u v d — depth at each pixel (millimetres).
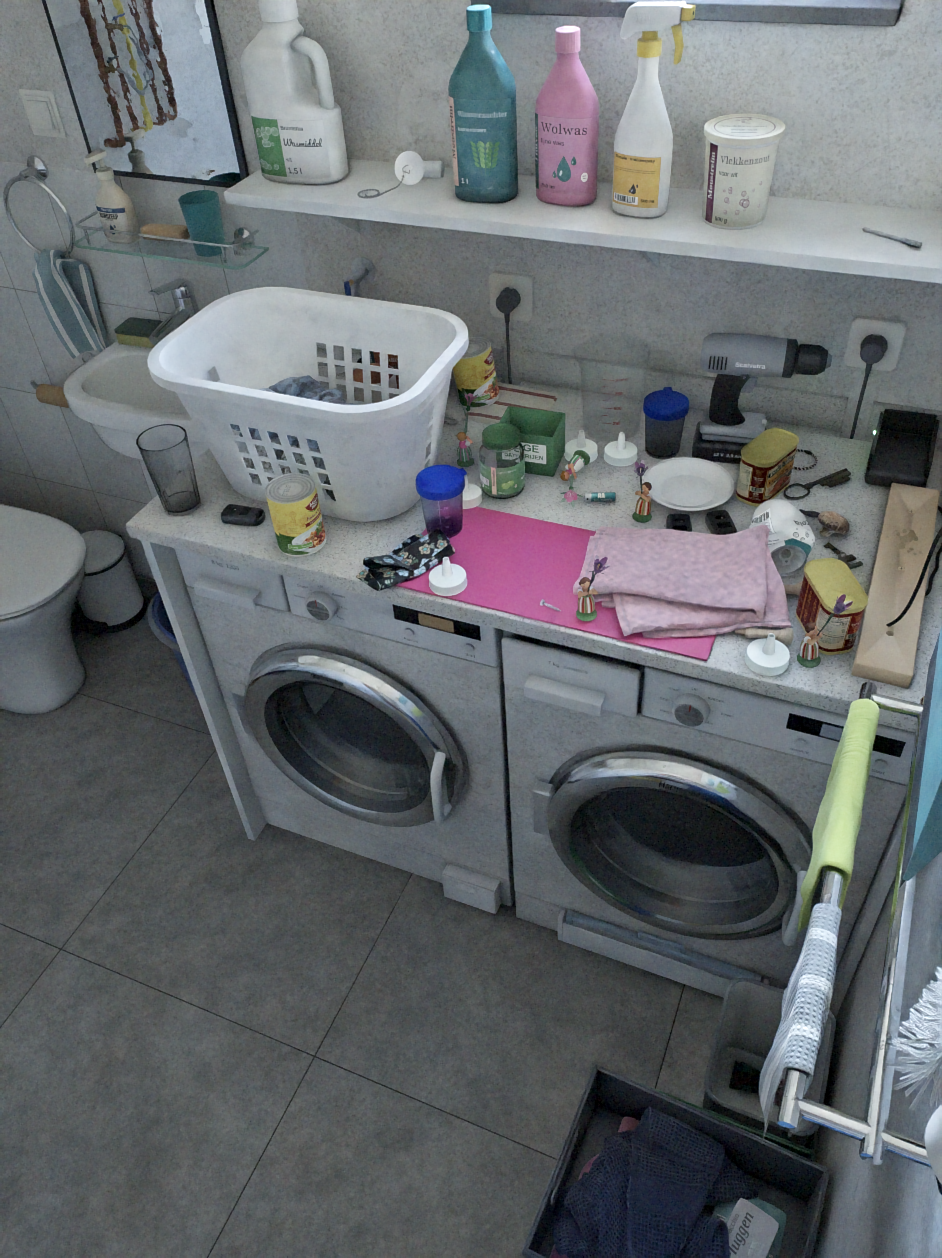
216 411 1491
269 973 1993
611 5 1398
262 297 1664
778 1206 1423
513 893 2040
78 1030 1929
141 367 2127
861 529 1494
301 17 1607
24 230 2141
